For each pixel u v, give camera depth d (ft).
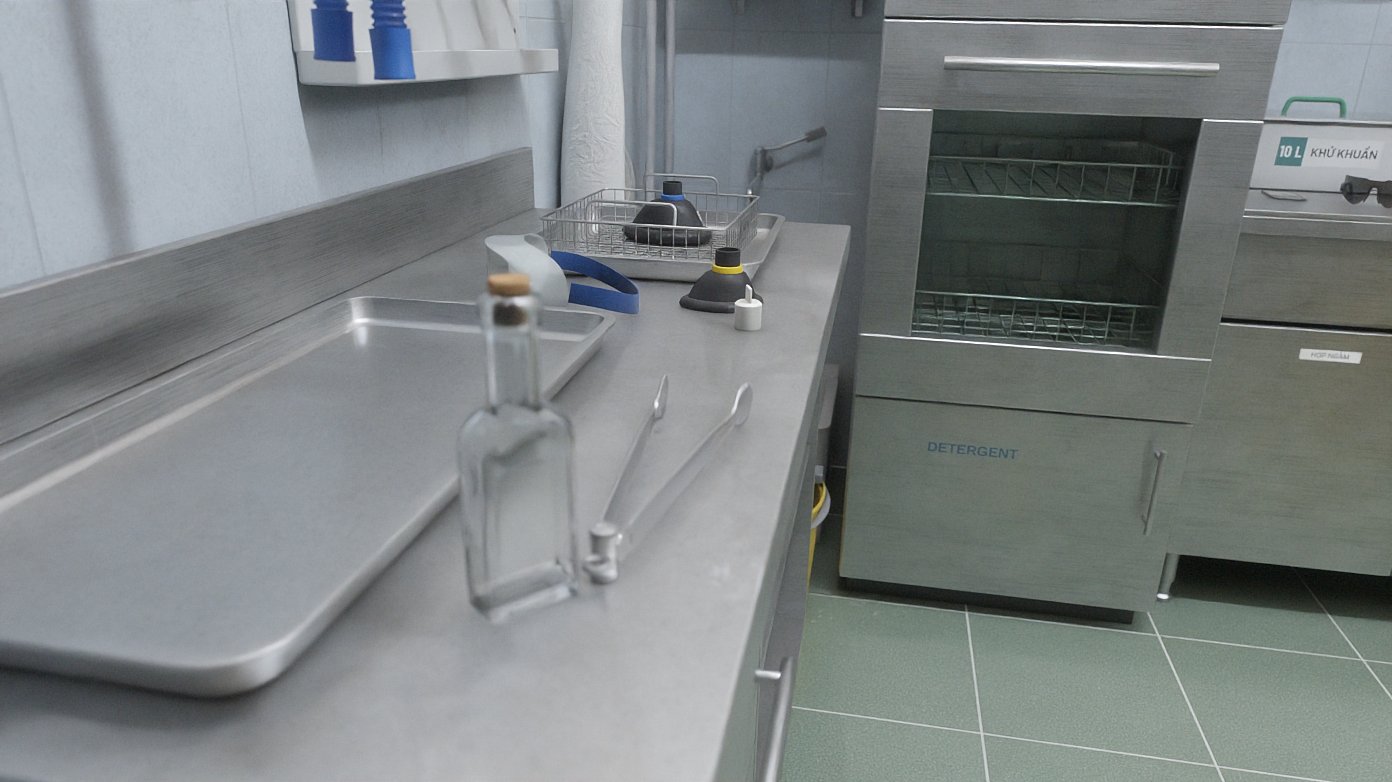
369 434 2.203
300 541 1.734
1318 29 7.253
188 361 2.697
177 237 2.686
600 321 2.892
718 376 2.683
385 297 3.031
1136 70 5.173
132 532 1.750
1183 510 6.627
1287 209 5.857
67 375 2.284
